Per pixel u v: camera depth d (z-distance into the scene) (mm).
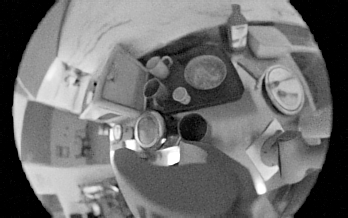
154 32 323
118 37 305
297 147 55
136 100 403
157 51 422
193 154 99
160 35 344
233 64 279
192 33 318
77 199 477
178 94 347
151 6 193
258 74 228
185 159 111
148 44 389
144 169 50
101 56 383
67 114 3192
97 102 232
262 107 219
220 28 268
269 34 139
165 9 213
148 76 499
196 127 320
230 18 167
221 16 219
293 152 61
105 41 300
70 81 864
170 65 420
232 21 171
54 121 2309
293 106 129
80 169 803
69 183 516
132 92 386
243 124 246
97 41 280
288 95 149
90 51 317
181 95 350
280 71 166
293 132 77
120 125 386
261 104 222
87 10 108
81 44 246
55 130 2290
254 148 197
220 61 264
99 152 2475
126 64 365
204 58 304
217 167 51
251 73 250
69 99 813
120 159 60
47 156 1211
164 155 357
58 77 659
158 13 229
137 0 155
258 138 198
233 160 56
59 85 640
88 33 213
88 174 894
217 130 287
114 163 53
